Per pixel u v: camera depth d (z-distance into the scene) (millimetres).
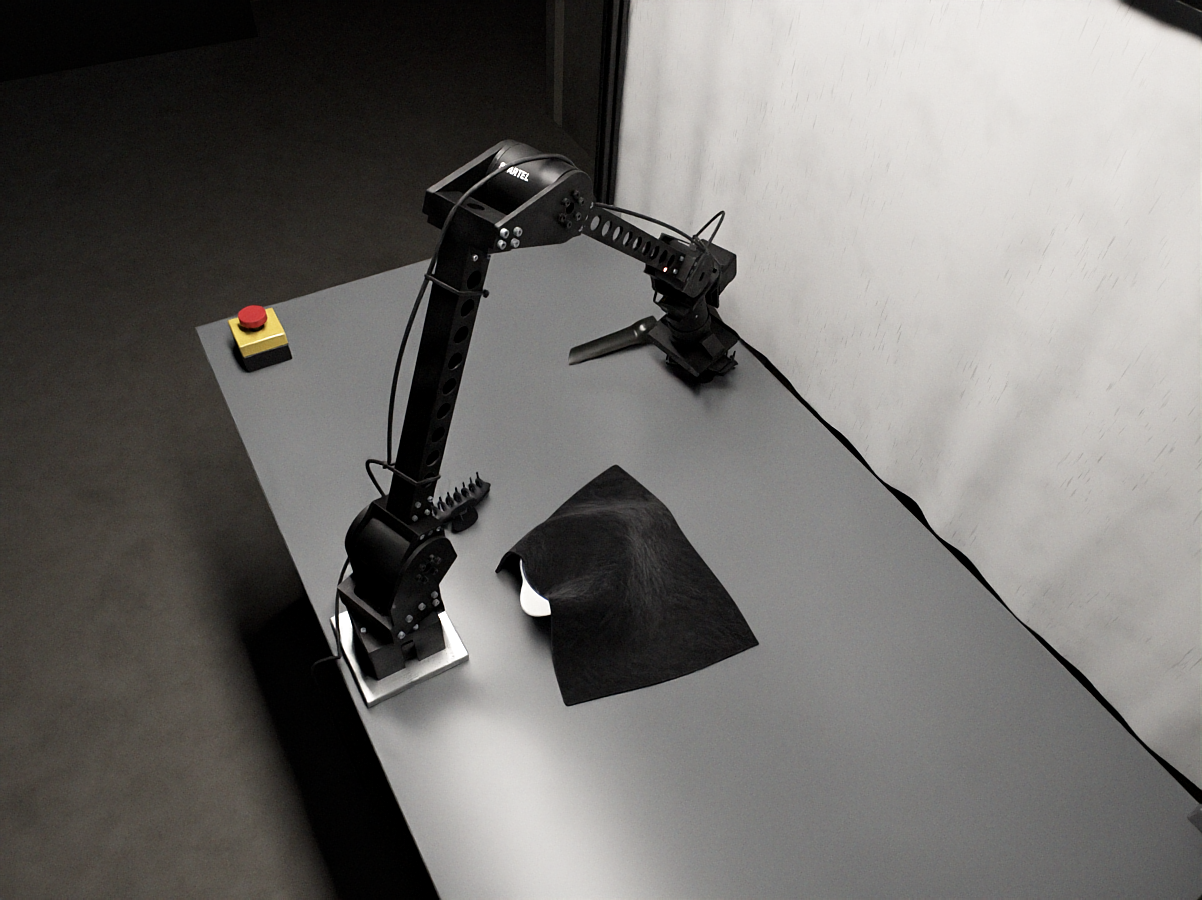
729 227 1334
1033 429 969
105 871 1526
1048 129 818
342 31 3882
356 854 1578
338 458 1182
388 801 1646
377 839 1598
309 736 1720
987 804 919
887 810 909
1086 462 915
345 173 3096
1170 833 909
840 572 1110
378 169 3127
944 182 955
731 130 1239
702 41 1229
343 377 1287
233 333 1259
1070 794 932
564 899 831
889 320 1108
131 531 2016
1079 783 941
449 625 1009
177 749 1683
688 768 926
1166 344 792
